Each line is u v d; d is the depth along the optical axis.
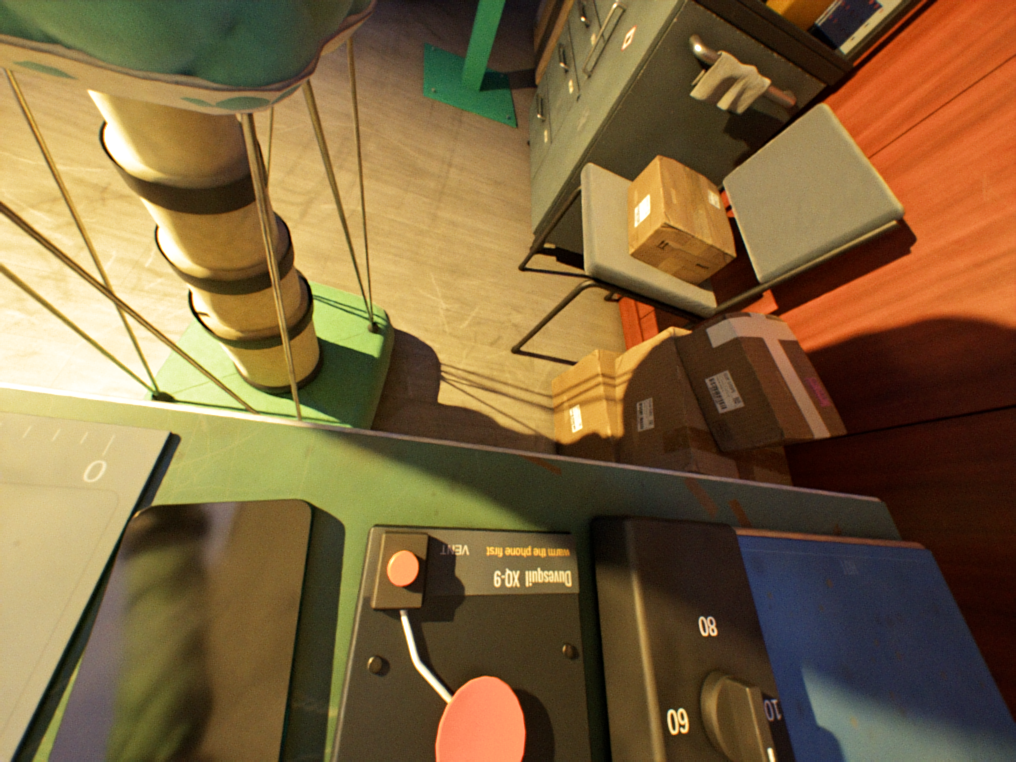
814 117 0.788
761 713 0.144
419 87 1.705
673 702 0.151
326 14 0.168
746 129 0.934
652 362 0.820
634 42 0.851
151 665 0.126
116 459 0.151
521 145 1.795
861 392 0.698
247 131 0.192
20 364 0.739
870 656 0.218
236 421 0.175
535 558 0.183
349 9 0.191
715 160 1.014
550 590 0.178
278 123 1.286
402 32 1.876
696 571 0.182
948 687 0.229
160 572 0.137
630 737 0.154
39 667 0.120
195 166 0.302
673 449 0.687
